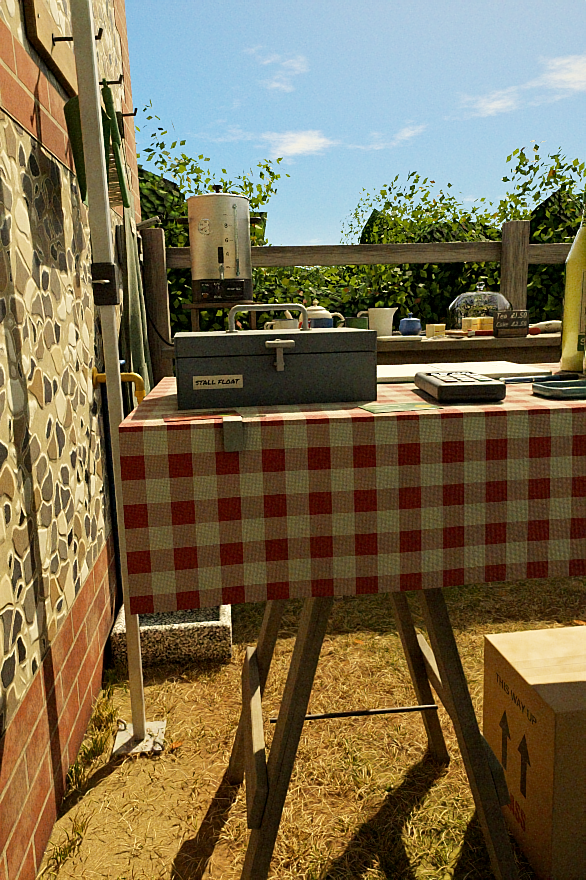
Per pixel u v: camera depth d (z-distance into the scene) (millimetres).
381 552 755
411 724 1450
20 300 1131
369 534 751
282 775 903
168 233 3640
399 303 3791
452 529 760
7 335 1055
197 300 2539
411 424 743
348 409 786
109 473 1831
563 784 999
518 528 771
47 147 1358
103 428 1802
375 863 1098
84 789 1293
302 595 761
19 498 1076
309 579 757
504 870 960
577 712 980
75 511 1445
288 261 2957
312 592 760
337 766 1334
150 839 1167
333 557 754
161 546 732
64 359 1411
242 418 741
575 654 1133
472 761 929
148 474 719
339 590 760
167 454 719
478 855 1117
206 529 736
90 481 1609
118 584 1891
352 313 3776
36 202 1261
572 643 1170
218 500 733
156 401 904
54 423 1307
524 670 1087
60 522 1319
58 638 1264
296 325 2358
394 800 1224
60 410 1357
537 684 1047
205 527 735
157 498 724
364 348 841
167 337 2876
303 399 841
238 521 739
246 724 1102
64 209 1482
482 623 1886
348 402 845
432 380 853
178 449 720
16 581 1045
